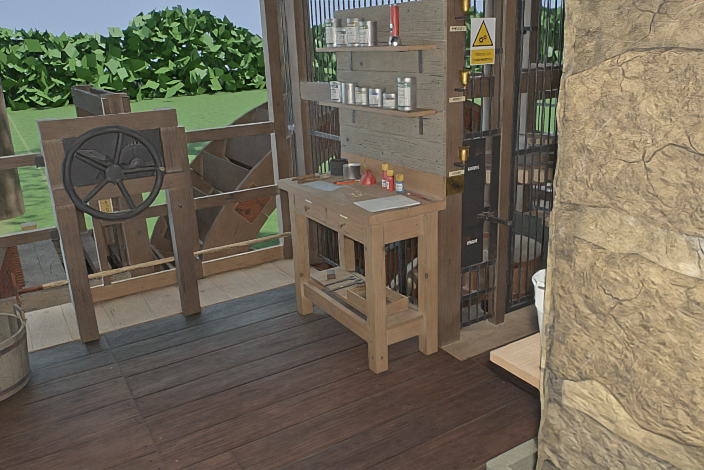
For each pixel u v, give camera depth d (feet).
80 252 11.212
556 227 3.179
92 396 9.846
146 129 11.421
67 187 10.281
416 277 15.547
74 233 11.076
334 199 10.132
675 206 2.607
